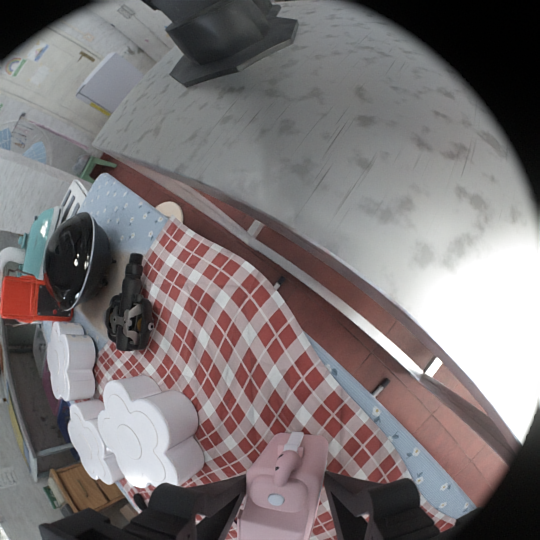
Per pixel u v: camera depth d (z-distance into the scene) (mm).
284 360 155
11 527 455
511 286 58
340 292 894
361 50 98
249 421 164
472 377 72
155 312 220
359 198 115
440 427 582
